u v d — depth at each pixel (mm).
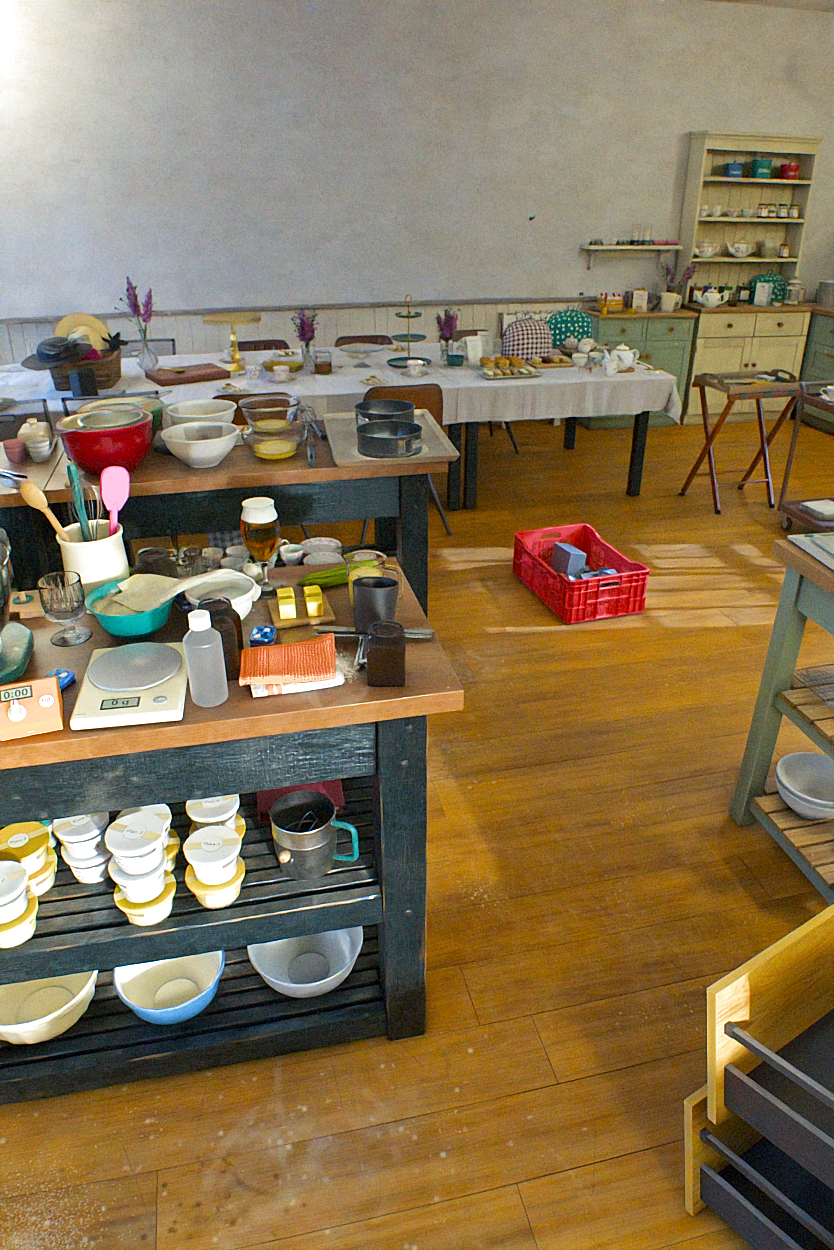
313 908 1617
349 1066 1807
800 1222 1289
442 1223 1518
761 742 2338
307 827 1761
